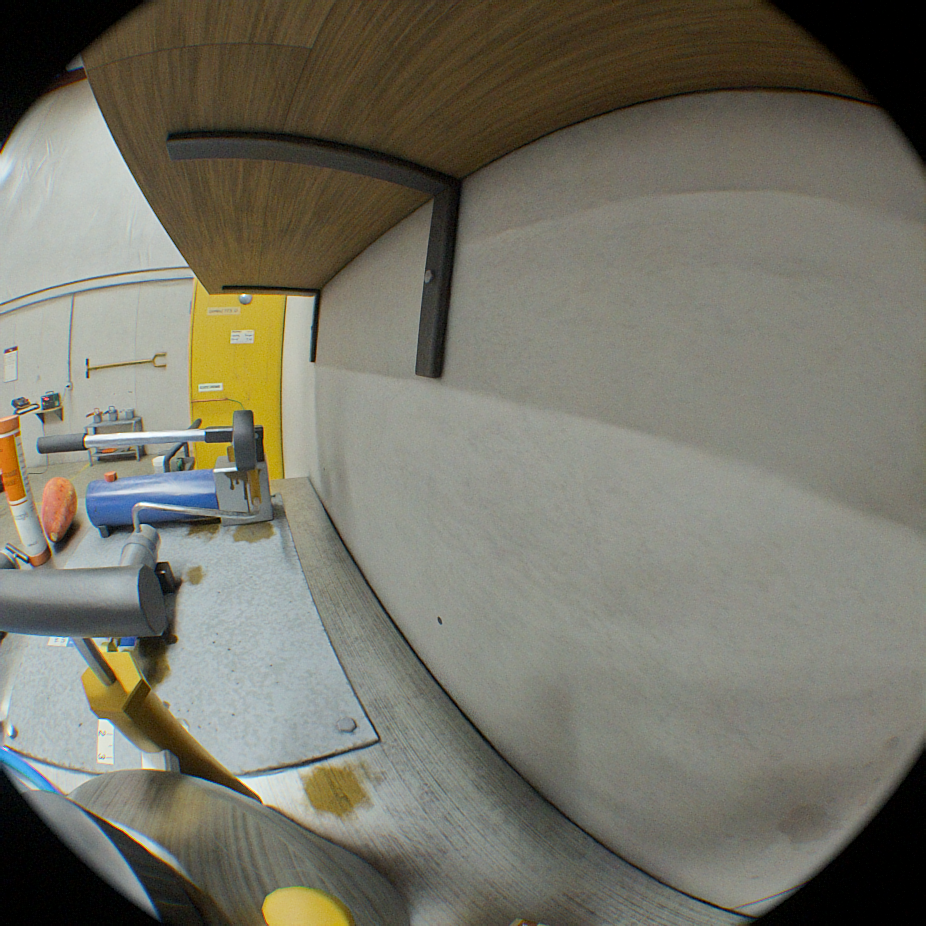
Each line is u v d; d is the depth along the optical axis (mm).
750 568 72
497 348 167
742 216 57
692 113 51
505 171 141
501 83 74
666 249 85
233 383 1212
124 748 76
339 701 213
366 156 133
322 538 481
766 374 66
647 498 106
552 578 147
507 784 157
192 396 1108
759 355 67
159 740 51
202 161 99
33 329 1270
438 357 206
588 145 96
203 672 193
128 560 208
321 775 145
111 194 1424
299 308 828
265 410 1337
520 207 138
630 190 89
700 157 59
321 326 537
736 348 73
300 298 820
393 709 222
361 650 285
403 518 283
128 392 2614
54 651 96
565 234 120
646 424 105
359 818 117
